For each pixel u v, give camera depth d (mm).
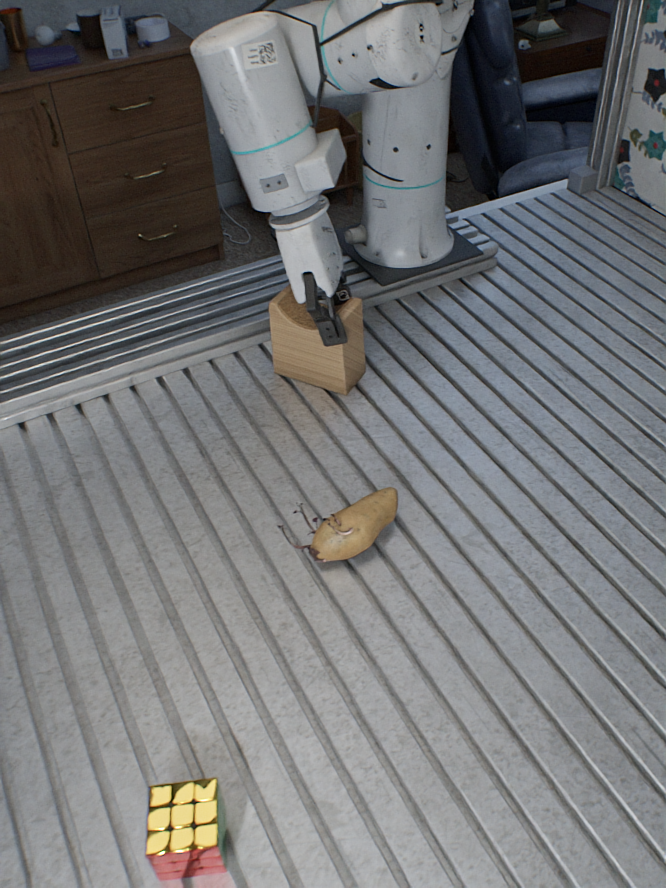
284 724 769
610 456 1012
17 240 2663
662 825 688
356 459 1024
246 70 843
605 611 847
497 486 982
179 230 2918
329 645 830
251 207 3391
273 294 1236
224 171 3323
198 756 749
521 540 920
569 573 884
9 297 2765
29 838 699
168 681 806
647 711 765
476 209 1490
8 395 1077
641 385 1109
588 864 668
